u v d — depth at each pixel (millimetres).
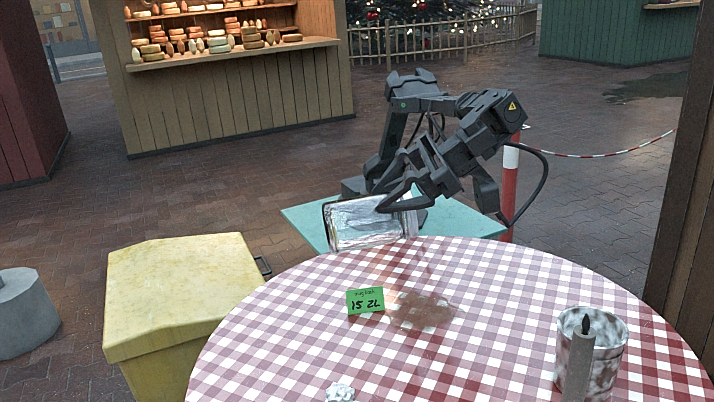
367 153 4819
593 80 7260
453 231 1155
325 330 744
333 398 580
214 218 3676
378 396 615
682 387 584
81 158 5451
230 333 753
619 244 2896
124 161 5207
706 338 1703
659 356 636
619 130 4928
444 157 646
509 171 2482
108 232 3587
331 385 599
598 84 6984
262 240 3292
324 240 1162
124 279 1780
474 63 9406
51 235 3615
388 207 654
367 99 7095
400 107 871
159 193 4246
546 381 615
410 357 676
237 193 4107
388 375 648
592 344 472
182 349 1580
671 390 582
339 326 750
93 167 5100
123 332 1489
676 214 1696
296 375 660
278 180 4316
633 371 616
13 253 3384
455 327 727
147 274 1787
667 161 4060
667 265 1775
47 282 2984
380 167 1145
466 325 729
